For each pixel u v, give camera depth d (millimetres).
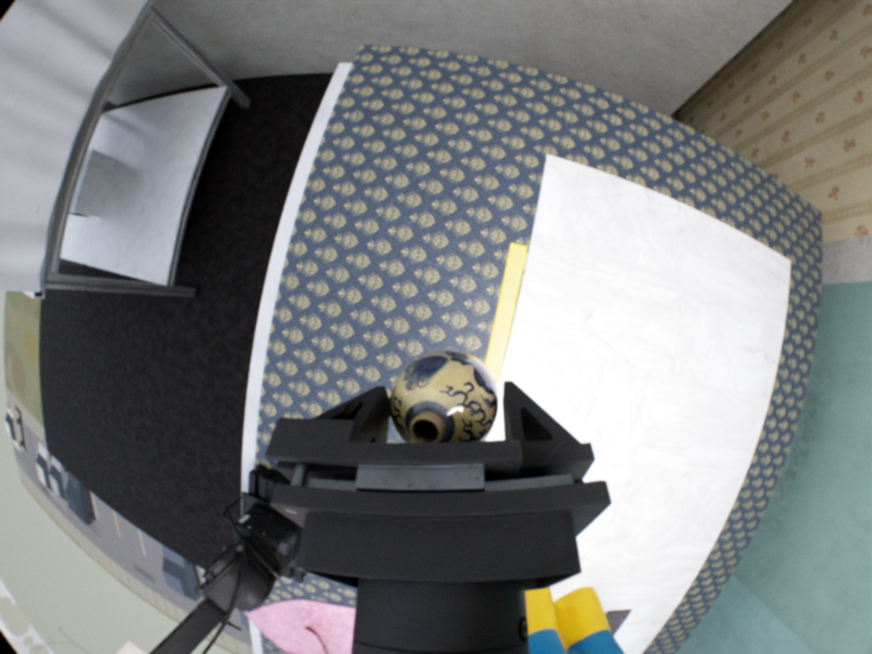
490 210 493
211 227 1377
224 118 1360
